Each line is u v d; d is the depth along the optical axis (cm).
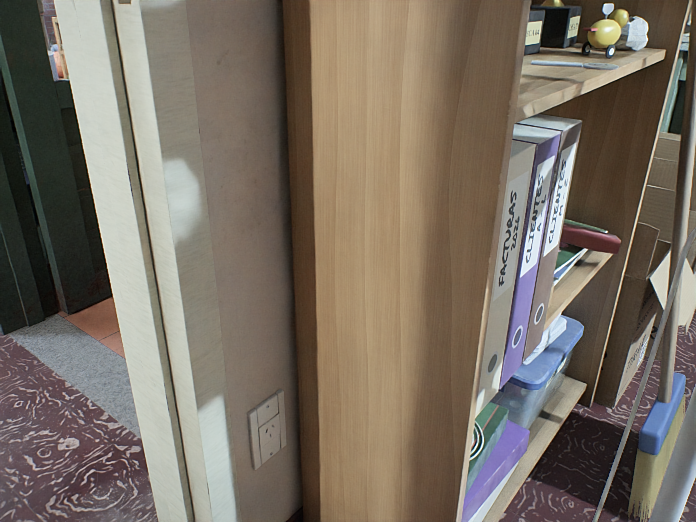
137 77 59.5
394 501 87.3
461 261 64.5
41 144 158.9
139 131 62.7
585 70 84.0
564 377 144.1
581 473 125.3
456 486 77.7
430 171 63.0
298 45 68.4
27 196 164.6
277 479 98.7
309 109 70.8
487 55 54.6
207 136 66.7
